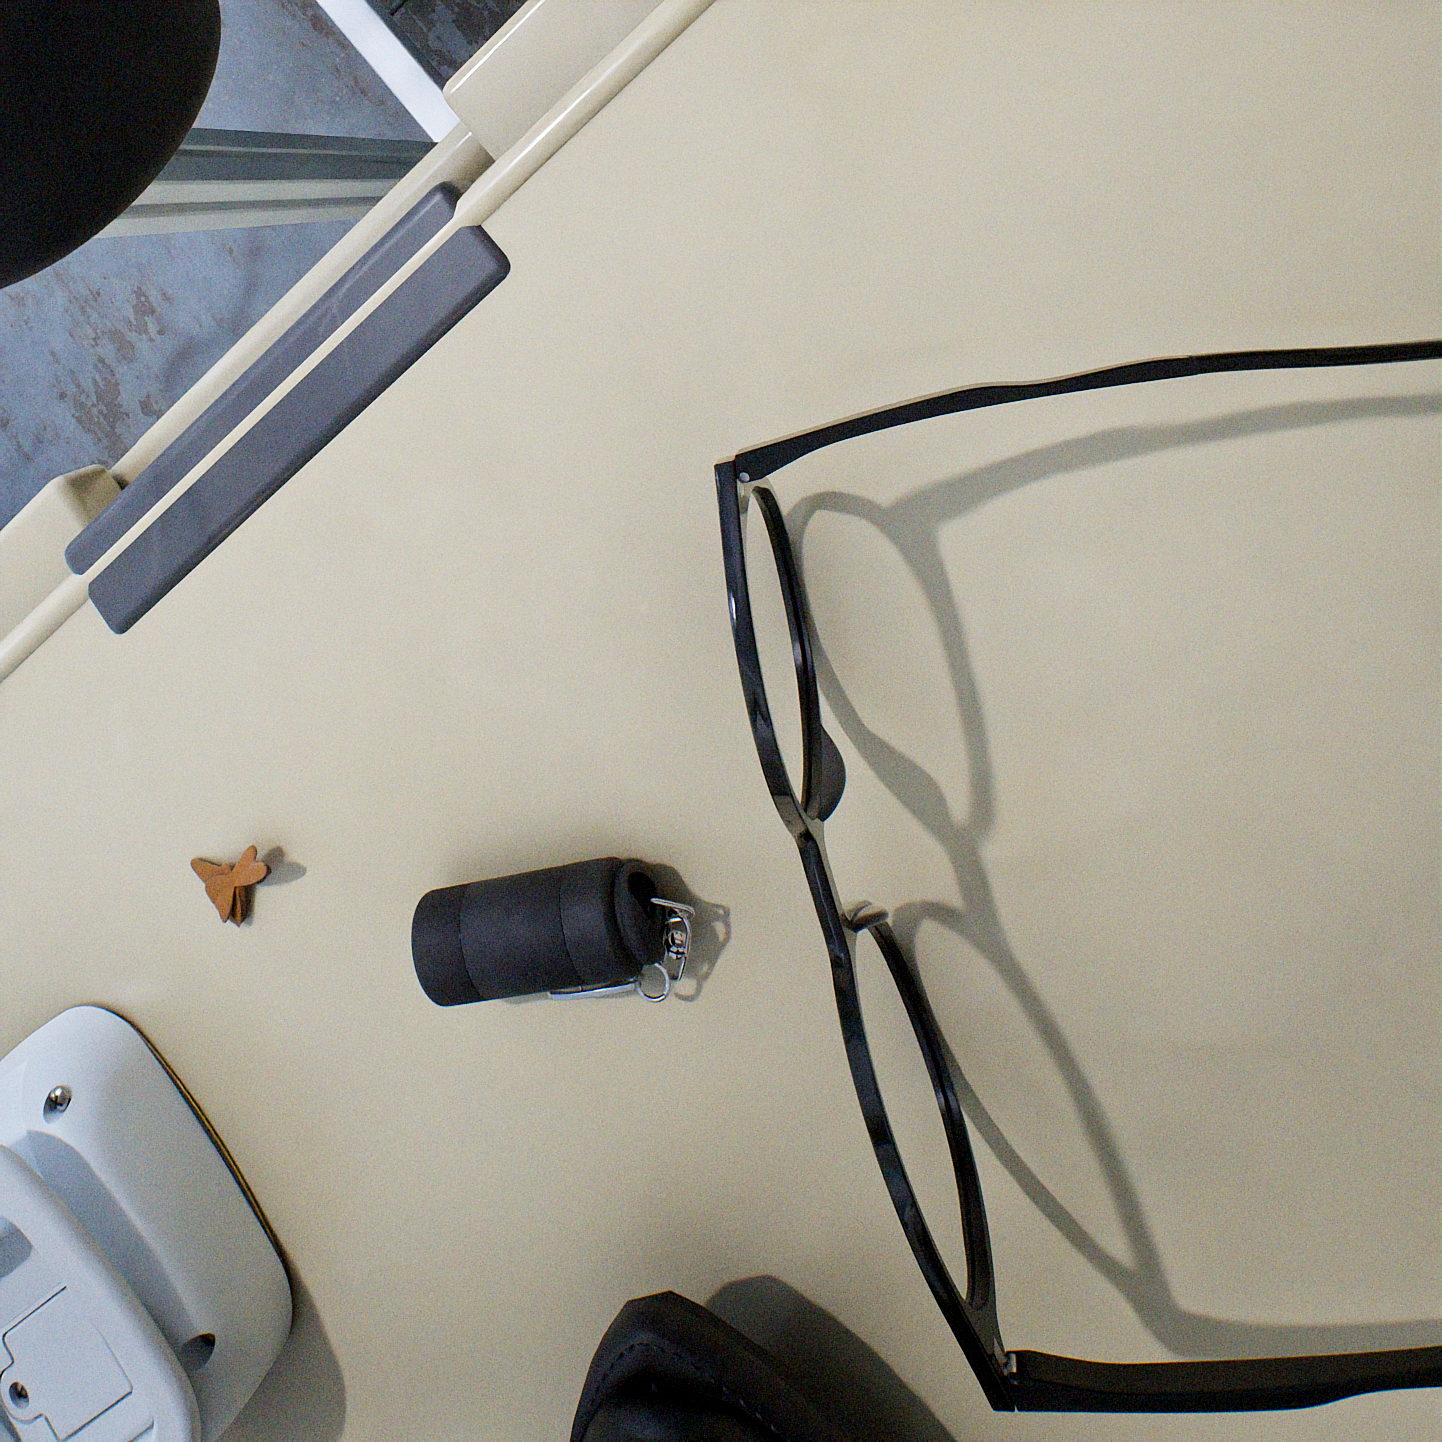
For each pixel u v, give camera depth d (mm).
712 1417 210
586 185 257
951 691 231
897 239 235
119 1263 260
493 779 262
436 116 1131
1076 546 224
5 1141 281
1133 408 221
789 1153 240
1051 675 225
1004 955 227
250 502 283
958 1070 229
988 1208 227
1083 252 224
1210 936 215
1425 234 206
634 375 253
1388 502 207
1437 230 206
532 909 241
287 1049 278
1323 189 211
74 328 1436
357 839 273
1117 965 220
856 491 237
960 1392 228
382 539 272
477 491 264
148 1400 250
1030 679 226
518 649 261
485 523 264
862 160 238
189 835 288
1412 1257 205
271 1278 272
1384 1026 206
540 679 259
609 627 254
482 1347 261
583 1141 254
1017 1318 225
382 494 272
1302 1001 211
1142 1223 218
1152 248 220
